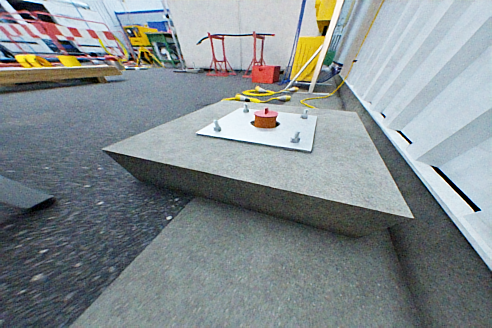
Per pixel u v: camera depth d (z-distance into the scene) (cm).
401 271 24.1
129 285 22.0
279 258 25.3
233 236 28.3
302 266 24.4
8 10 443.3
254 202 28.9
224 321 19.2
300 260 25.1
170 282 22.4
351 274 23.6
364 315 19.9
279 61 283.8
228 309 20.1
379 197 20.9
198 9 258.5
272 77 191.6
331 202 20.8
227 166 26.2
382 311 20.2
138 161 29.7
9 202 28.1
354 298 21.3
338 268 24.3
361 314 19.9
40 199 31.7
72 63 184.3
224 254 25.7
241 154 29.5
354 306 20.6
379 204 19.8
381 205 19.7
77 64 187.9
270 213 31.0
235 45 284.6
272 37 259.2
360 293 21.7
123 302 20.5
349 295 21.5
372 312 20.1
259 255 25.7
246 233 28.8
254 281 22.7
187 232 28.8
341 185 22.7
